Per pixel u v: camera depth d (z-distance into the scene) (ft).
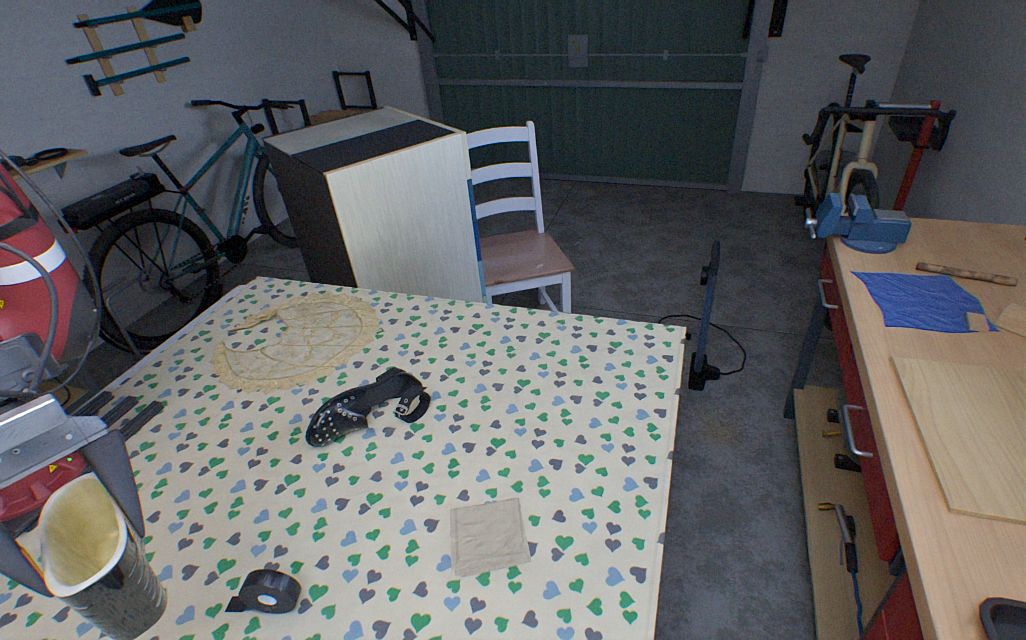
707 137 13.131
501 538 3.067
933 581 2.718
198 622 2.798
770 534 6.151
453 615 2.753
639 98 13.111
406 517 3.229
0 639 2.786
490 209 8.794
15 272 2.726
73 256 9.268
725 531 6.212
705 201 13.275
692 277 10.556
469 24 13.300
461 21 13.327
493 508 3.226
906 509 3.046
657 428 3.675
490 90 14.061
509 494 3.318
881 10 10.836
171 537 3.211
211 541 3.174
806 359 6.898
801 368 6.995
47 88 8.597
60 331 2.949
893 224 5.165
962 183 7.788
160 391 4.275
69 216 7.869
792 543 6.050
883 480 3.496
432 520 3.203
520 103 14.044
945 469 3.196
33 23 8.316
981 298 4.580
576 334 4.558
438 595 2.840
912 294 4.678
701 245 11.544
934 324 4.332
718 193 13.605
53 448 1.825
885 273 4.959
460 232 6.136
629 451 3.531
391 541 3.108
